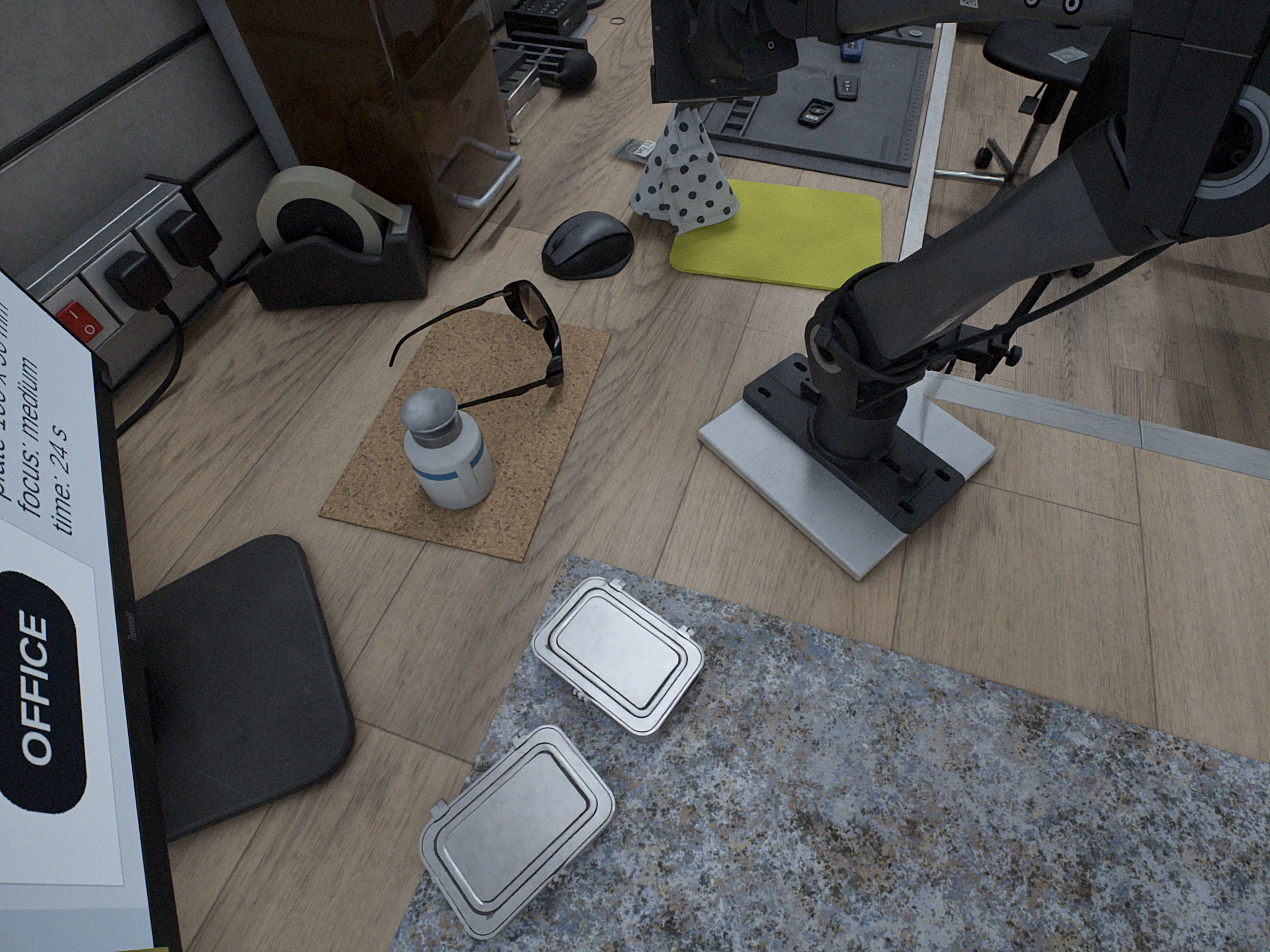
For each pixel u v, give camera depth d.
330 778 0.430
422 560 0.520
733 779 0.428
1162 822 0.411
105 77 0.535
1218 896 0.387
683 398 0.613
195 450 0.582
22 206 0.504
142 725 0.348
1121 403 1.669
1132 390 1.693
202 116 0.625
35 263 0.521
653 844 0.407
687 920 0.385
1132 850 0.402
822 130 0.871
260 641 0.469
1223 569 0.511
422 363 0.636
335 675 0.456
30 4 0.472
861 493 0.533
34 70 0.487
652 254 0.731
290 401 0.614
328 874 0.399
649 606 0.496
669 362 0.639
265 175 0.712
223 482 0.563
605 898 0.391
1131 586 0.504
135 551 0.525
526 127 0.884
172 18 0.573
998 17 0.288
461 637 0.485
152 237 0.566
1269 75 0.200
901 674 0.466
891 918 0.384
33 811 0.259
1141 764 0.430
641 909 0.388
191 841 0.409
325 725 0.436
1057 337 1.802
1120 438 0.585
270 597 0.488
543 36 0.983
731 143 0.853
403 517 0.540
